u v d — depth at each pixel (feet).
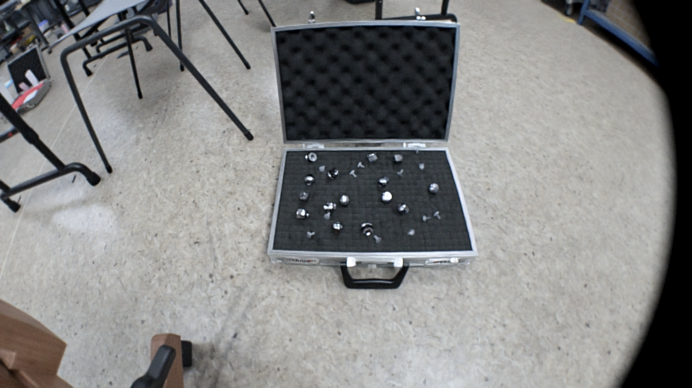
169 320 1.725
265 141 2.644
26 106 4.747
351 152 2.145
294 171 2.123
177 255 2.038
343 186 1.963
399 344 1.417
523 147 2.081
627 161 1.685
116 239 2.223
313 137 2.199
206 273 1.912
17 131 1.940
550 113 2.272
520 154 2.043
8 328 0.430
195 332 1.654
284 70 1.978
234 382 1.430
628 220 1.375
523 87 2.585
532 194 1.791
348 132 2.154
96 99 4.095
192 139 2.863
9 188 2.496
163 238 2.154
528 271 1.463
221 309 1.733
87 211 2.500
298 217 1.826
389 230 1.695
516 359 1.167
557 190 1.749
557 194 1.729
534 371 1.082
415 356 1.353
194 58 4.177
